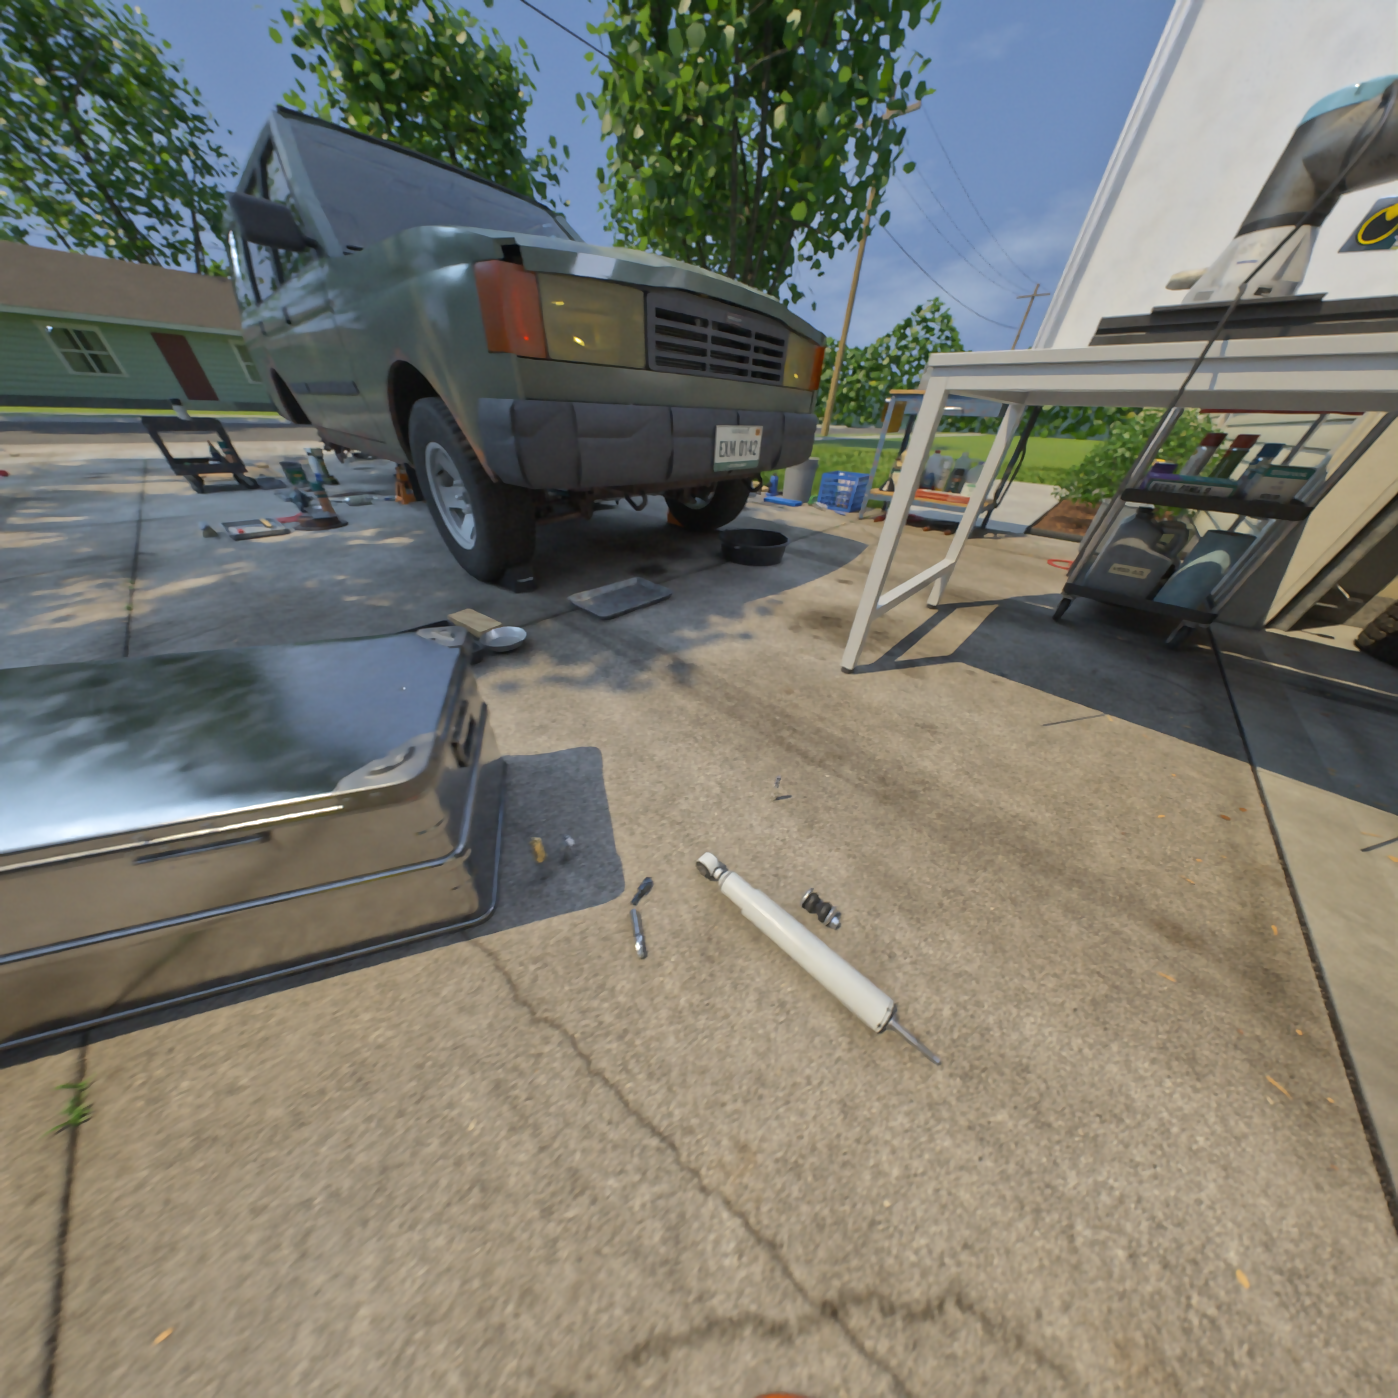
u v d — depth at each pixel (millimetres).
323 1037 530
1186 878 763
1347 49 852
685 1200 432
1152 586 1521
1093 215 1129
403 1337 363
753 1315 378
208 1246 398
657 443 1372
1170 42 958
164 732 490
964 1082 517
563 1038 538
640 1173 446
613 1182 440
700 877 731
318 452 3641
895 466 3265
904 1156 463
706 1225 419
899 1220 426
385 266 1222
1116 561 1547
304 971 588
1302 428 1977
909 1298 388
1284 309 580
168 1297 375
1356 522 1496
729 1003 577
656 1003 574
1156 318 656
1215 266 627
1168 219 1069
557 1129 471
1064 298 1230
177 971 519
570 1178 441
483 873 643
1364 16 830
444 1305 377
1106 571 1577
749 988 593
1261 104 936
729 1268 398
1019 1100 505
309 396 2485
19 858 366
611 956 621
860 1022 564
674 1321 374
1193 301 645
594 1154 456
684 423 1403
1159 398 1160
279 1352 355
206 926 480
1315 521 1551
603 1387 348
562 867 737
